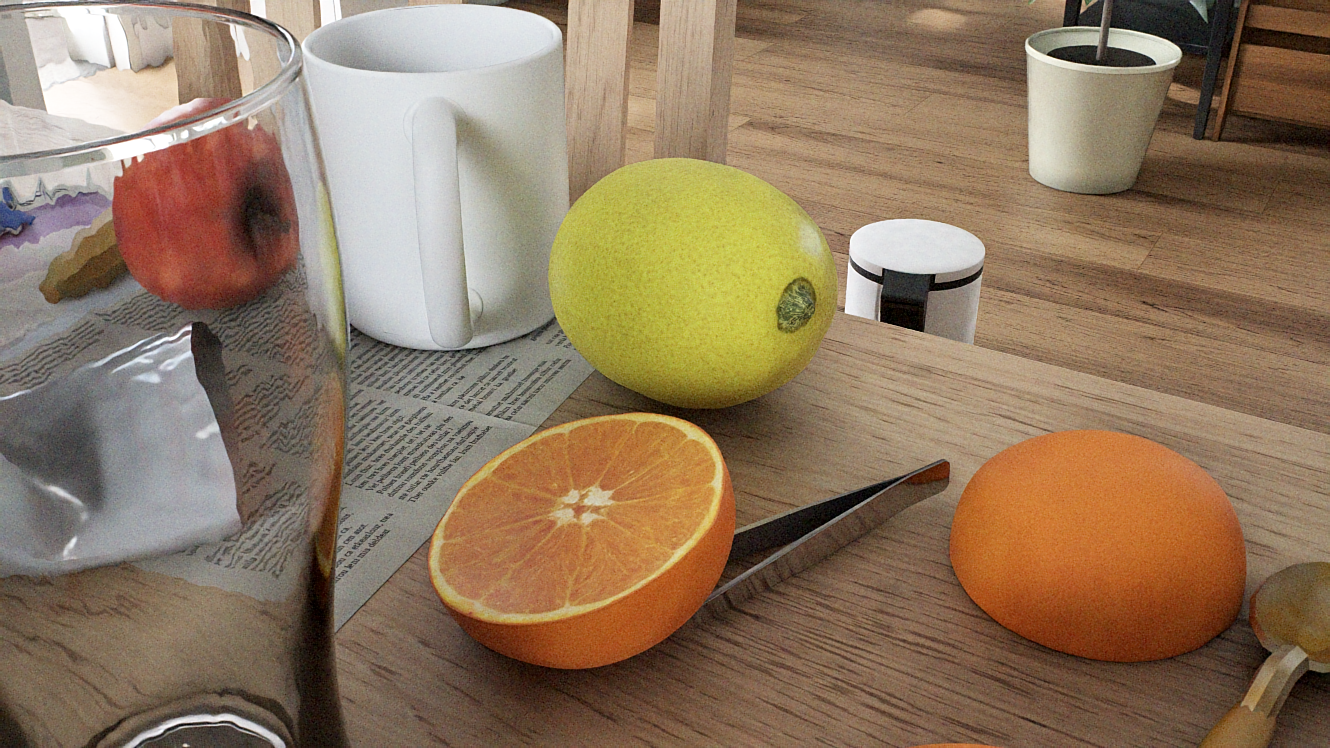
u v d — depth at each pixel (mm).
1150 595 300
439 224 368
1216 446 385
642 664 304
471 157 400
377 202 407
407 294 420
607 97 811
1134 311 2118
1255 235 2381
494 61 459
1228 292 2178
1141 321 2087
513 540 299
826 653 308
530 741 283
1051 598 305
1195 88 3139
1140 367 1957
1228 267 2262
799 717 290
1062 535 306
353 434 391
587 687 298
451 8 453
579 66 812
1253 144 2799
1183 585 302
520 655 284
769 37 3534
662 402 407
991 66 3299
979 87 3148
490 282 422
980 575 319
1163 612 301
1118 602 300
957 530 332
